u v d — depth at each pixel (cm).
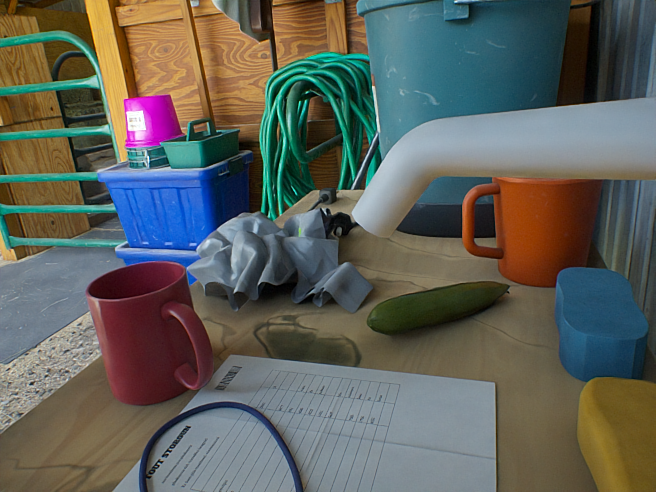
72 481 34.0
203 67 247.4
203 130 263.3
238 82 252.5
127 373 40.2
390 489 30.8
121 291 45.0
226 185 224.3
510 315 49.8
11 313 271.1
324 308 54.9
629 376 37.7
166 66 261.7
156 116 222.7
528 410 36.6
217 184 217.4
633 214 71.8
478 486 30.4
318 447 34.7
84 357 219.5
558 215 51.0
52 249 373.6
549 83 64.9
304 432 36.3
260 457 34.3
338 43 227.3
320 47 234.2
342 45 227.0
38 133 301.0
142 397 40.9
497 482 30.8
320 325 51.3
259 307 56.6
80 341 234.5
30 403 190.7
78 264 337.2
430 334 47.8
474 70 62.8
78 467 35.2
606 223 87.1
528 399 37.7
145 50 262.3
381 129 74.2
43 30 840.6
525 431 34.6
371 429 35.9
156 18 250.1
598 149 7.4
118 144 278.2
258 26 204.0
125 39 263.4
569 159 7.6
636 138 7.2
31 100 360.3
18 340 240.5
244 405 39.1
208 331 52.3
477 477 31.1
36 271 331.5
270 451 34.8
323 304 54.9
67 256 355.7
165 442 36.6
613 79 86.3
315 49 235.2
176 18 247.0
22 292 298.5
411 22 63.2
